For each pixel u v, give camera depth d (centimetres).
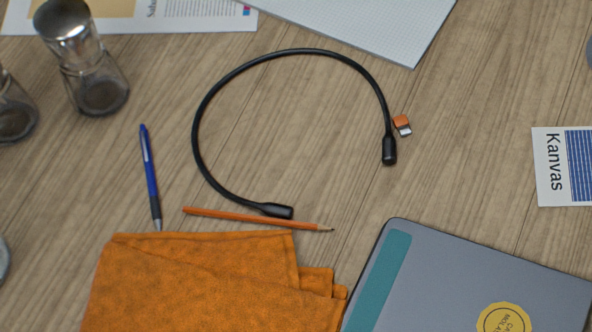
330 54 108.1
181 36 110.0
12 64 107.6
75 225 97.1
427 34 109.7
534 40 110.2
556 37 110.5
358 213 98.1
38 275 94.1
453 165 101.3
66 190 99.2
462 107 105.2
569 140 102.9
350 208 98.4
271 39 109.9
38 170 100.4
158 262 91.0
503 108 105.2
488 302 90.6
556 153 102.0
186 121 103.8
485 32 110.8
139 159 101.3
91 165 100.8
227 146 102.2
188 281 90.4
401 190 99.6
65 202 98.5
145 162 100.1
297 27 110.8
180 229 97.0
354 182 100.1
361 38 109.2
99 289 89.2
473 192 99.6
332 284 93.4
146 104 105.0
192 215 97.8
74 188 99.3
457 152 102.1
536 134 103.3
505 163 101.5
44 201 98.5
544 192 99.5
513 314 90.0
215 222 97.4
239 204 98.6
